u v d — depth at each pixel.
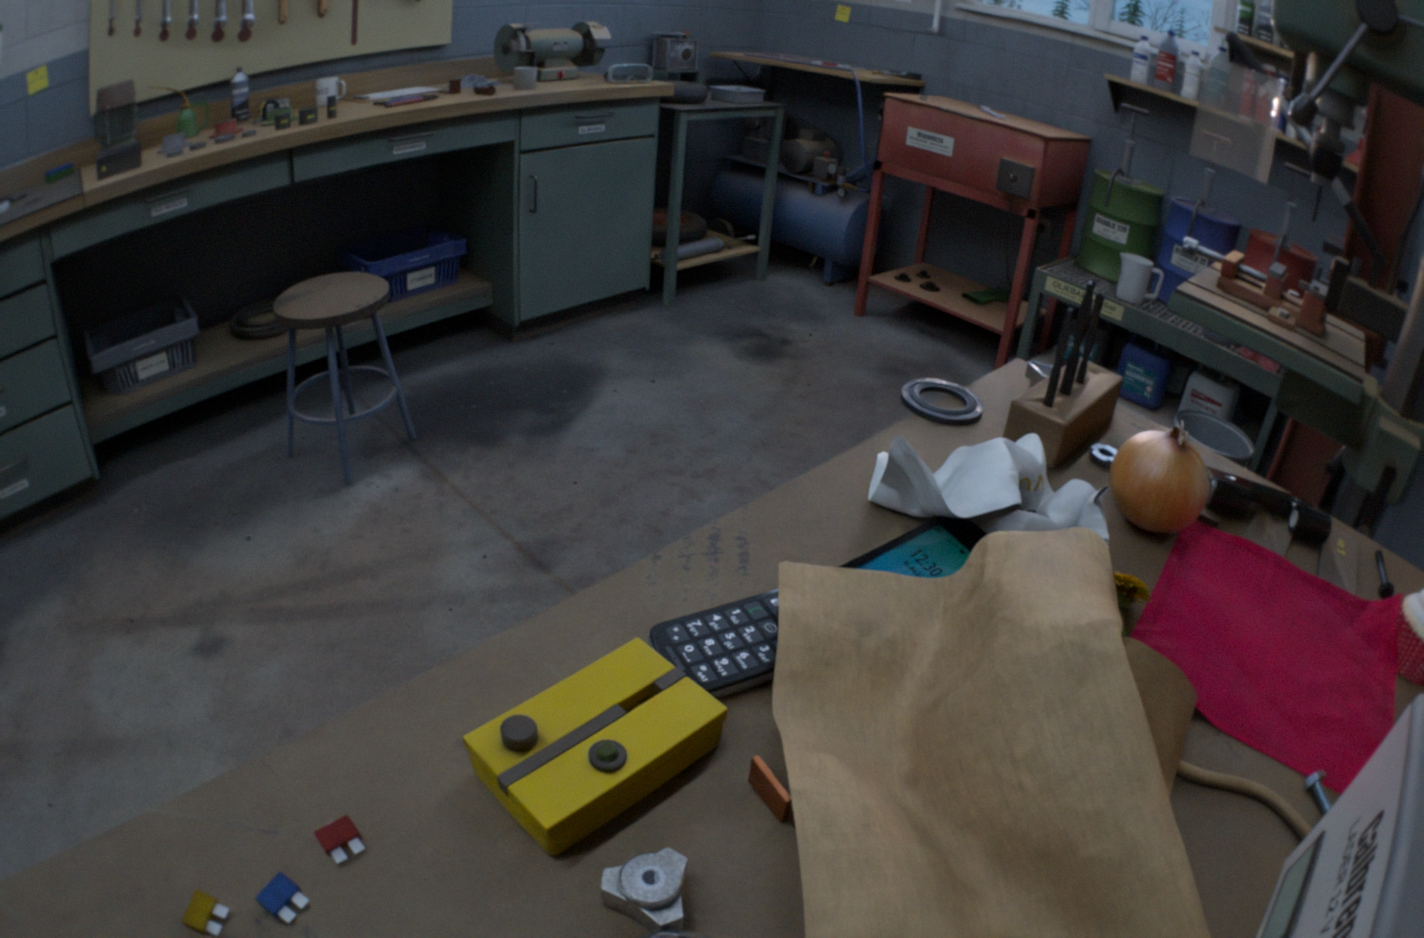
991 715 0.323
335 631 1.585
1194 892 0.233
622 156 2.766
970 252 3.395
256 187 1.850
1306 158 2.175
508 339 2.875
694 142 3.757
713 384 2.687
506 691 0.377
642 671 0.364
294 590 1.671
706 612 0.424
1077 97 2.764
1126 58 2.545
